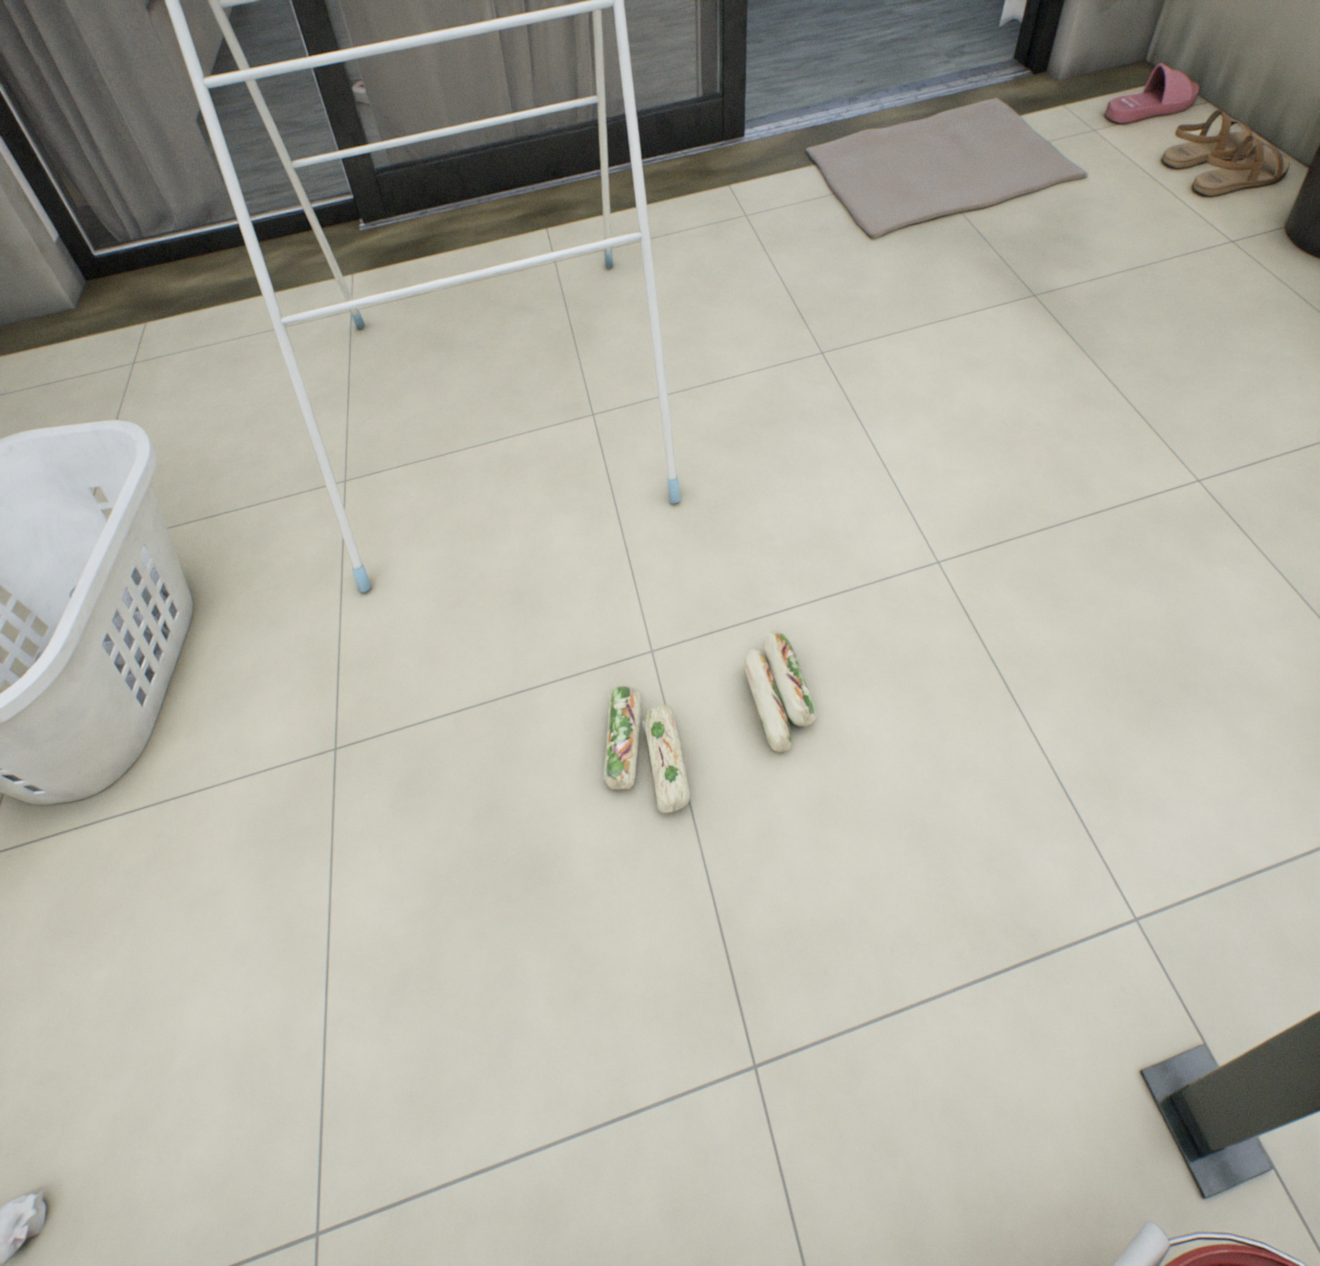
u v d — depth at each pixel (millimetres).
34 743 932
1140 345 1439
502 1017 864
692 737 1045
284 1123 820
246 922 946
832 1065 813
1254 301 1487
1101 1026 815
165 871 991
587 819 990
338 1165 795
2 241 1666
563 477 1352
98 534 1214
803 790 990
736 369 1487
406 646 1168
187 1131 823
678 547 1241
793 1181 759
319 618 1211
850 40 2345
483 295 1698
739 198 1856
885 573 1180
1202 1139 733
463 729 1079
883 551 1205
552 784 1021
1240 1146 743
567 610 1185
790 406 1415
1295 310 1463
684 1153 779
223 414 1524
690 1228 744
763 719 1013
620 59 1012
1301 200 1555
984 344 1475
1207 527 1183
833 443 1351
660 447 1378
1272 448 1266
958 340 1487
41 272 1724
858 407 1399
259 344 1653
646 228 1101
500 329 1620
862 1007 842
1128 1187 736
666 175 1946
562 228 1837
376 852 985
